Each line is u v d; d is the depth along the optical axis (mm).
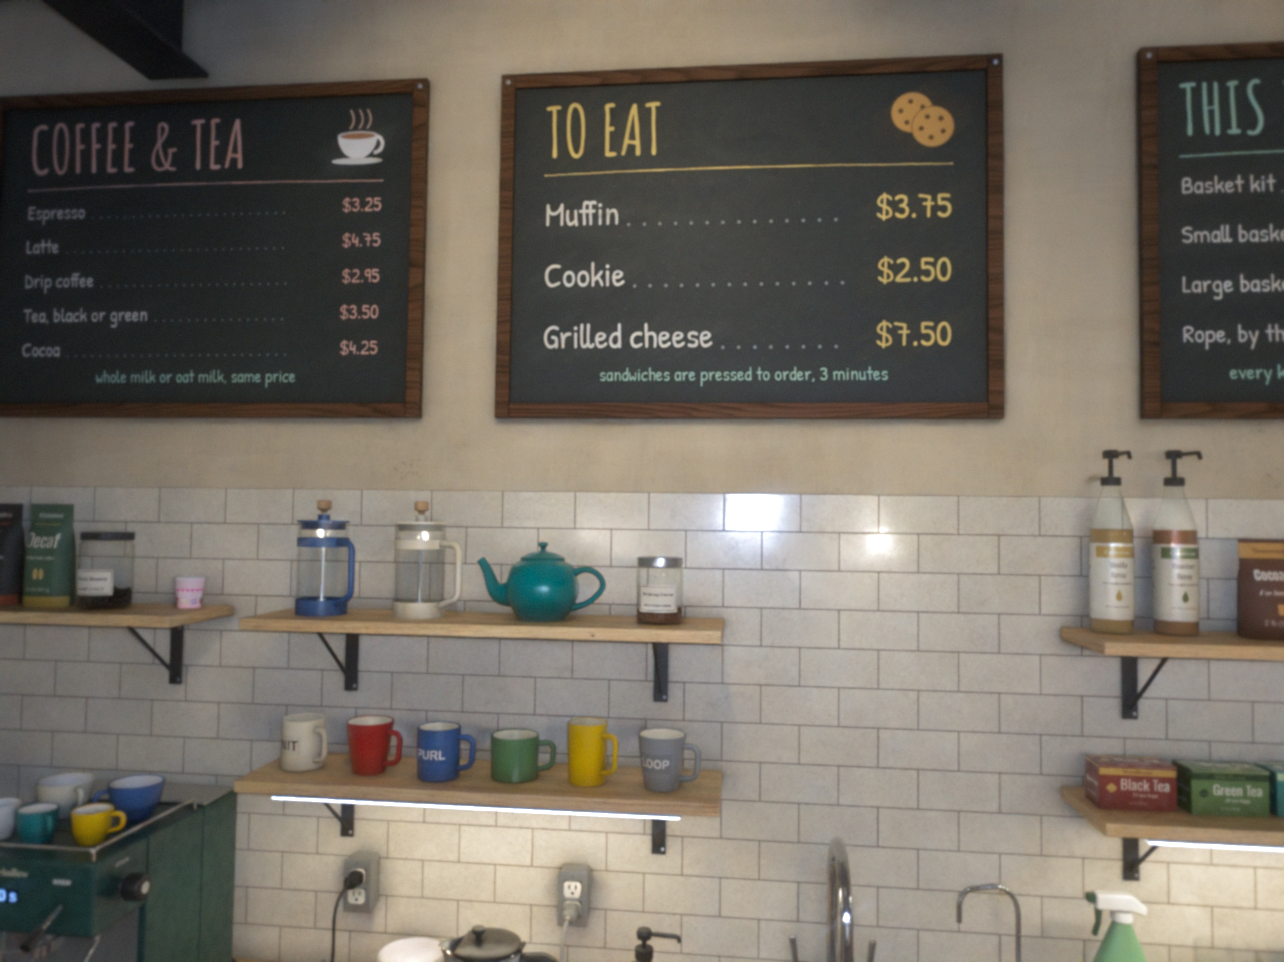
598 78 1874
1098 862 1717
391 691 1888
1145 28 1775
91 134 2008
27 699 1979
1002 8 1808
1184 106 1748
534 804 1621
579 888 1776
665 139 1861
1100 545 1652
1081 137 1780
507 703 1859
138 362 1971
